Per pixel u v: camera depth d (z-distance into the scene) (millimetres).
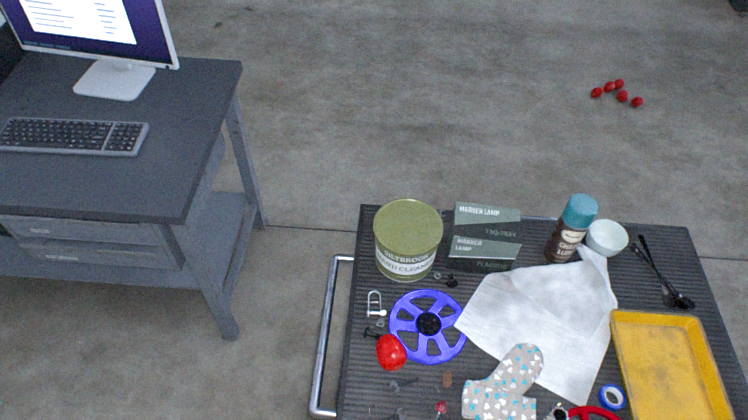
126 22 1543
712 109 3172
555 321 1166
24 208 1432
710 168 2854
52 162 1527
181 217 1423
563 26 3715
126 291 2289
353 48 3484
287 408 1988
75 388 2016
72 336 2151
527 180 2765
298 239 2487
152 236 1551
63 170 1508
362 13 3760
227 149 2857
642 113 3133
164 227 1550
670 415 1040
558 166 2835
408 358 1105
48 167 1514
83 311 2223
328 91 3193
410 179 2749
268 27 3617
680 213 2646
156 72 1807
